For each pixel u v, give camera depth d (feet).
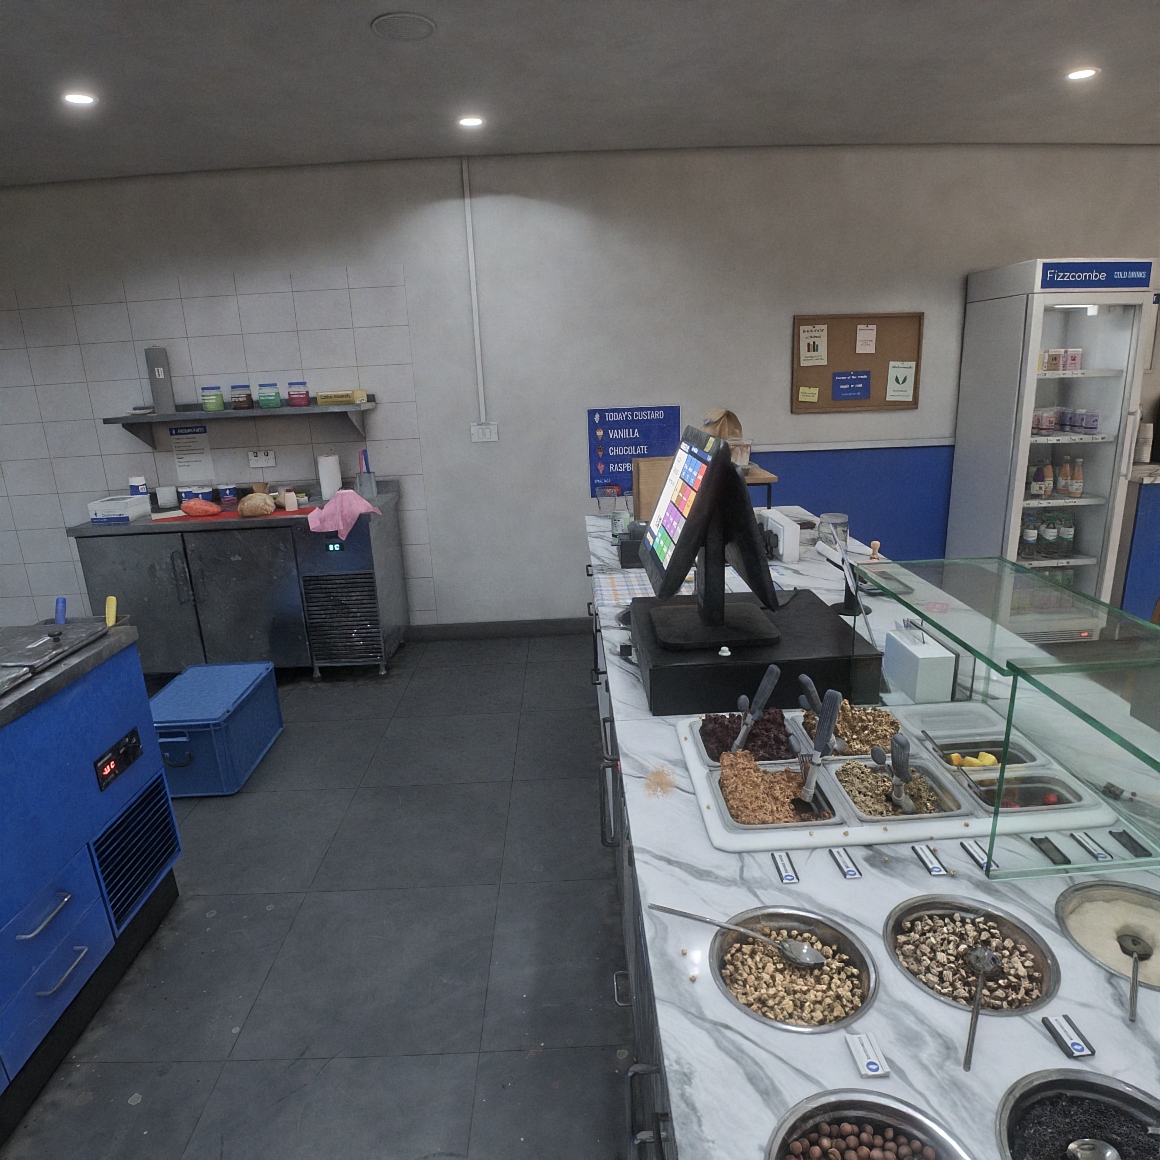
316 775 9.642
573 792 9.033
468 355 12.987
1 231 12.170
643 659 4.682
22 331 12.629
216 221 12.257
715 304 12.868
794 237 12.598
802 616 5.009
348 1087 5.293
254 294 12.598
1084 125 11.241
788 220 12.520
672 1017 2.336
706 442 4.268
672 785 3.661
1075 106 10.352
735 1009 2.354
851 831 3.179
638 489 8.495
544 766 9.658
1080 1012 2.254
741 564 4.391
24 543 13.663
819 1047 2.200
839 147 12.221
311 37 7.485
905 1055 2.155
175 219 12.225
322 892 7.406
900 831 3.160
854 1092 2.044
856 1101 2.030
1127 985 2.338
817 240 12.620
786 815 3.332
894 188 12.418
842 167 12.308
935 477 13.820
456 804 8.876
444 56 8.157
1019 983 2.488
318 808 8.889
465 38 7.729
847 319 12.962
